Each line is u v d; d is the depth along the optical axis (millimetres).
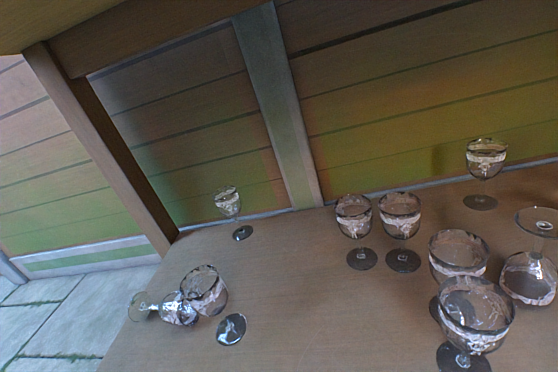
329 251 600
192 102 701
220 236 784
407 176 748
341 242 613
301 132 680
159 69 664
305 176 747
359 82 631
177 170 820
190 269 691
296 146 702
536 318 359
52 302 1041
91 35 533
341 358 397
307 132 711
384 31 570
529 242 464
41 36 513
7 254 1171
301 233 685
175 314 504
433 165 722
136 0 492
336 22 571
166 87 686
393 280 487
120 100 718
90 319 893
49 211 984
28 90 730
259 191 829
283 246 662
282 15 575
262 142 741
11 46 501
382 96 642
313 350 420
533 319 360
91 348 780
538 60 564
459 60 583
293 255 624
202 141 758
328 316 464
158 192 875
